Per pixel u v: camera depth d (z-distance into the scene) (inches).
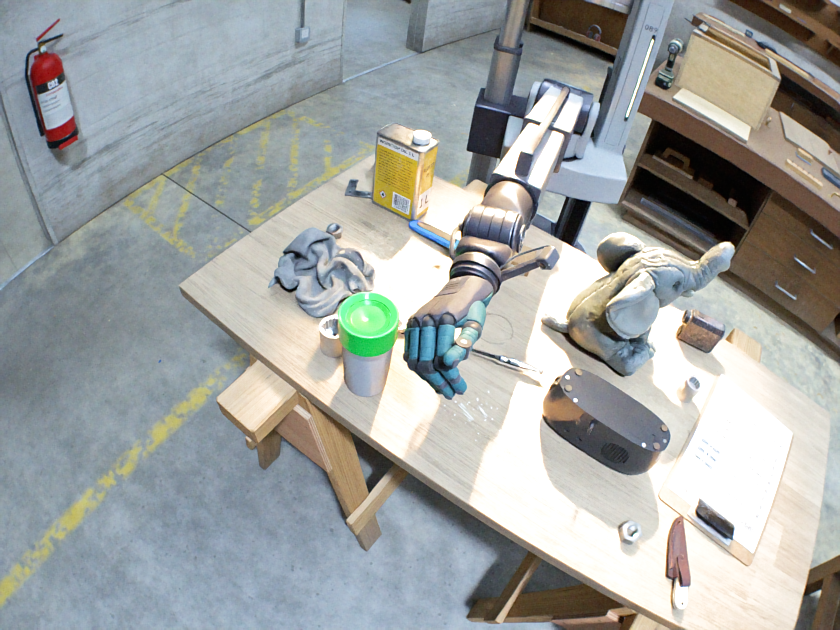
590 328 31.34
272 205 82.90
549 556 24.37
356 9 167.68
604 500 26.56
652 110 71.29
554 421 28.60
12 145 55.84
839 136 108.91
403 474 46.69
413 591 46.66
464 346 19.43
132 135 75.40
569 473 27.55
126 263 70.70
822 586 40.91
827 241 64.54
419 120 107.80
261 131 98.90
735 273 81.70
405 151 35.72
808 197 61.26
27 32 45.23
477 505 25.82
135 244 73.61
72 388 55.24
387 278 35.81
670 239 88.67
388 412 28.96
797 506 26.51
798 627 42.69
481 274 23.05
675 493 26.94
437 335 20.86
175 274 70.42
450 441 28.20
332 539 49.36
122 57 63.88
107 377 57.39
